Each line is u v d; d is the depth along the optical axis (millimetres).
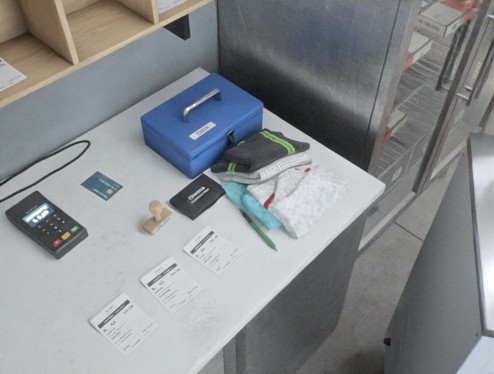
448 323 1105
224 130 1260
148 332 1020
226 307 1056
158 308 1054
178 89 1497
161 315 1044
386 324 2016
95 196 1239
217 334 1020
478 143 1149
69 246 1126
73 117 1333
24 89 988
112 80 1362
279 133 1353
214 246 1149
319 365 1910
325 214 1212
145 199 1234
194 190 1233
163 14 1160
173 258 1120
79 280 1094
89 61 1057
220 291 1079
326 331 1746
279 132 1360
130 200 1232
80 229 1140
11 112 1199
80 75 1281
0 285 1086
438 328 1177
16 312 1048
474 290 971
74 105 1315
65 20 972
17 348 1002
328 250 1286
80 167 1298
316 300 1449
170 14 1160
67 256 1131
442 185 2473
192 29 1477
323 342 1801
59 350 999
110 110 1411
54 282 1091
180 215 1205
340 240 1316
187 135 1245
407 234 2288
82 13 1155
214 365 1114
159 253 1137
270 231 1178
